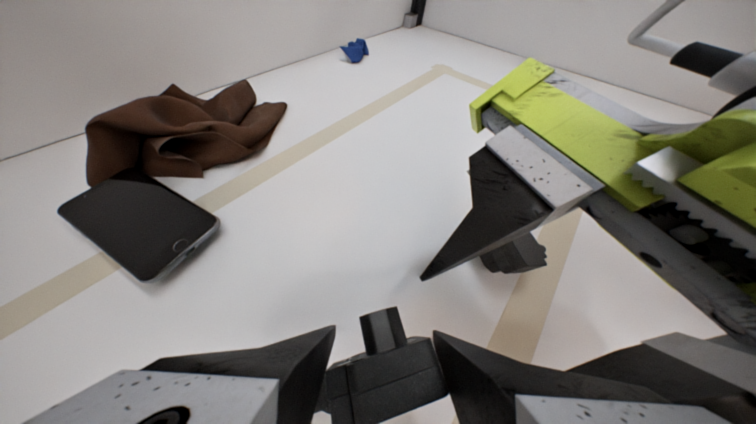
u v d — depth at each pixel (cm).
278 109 27.8
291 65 38.4
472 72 40.9
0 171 20.9
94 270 16.0
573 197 6.2
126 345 13.5
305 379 5.7
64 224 18.1
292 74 36.3
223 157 21.7
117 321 14.2
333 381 7.6
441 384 7.2
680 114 35.6
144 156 22.2
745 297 5.1
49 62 20.5
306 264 17.2
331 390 7.5
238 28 30.0
